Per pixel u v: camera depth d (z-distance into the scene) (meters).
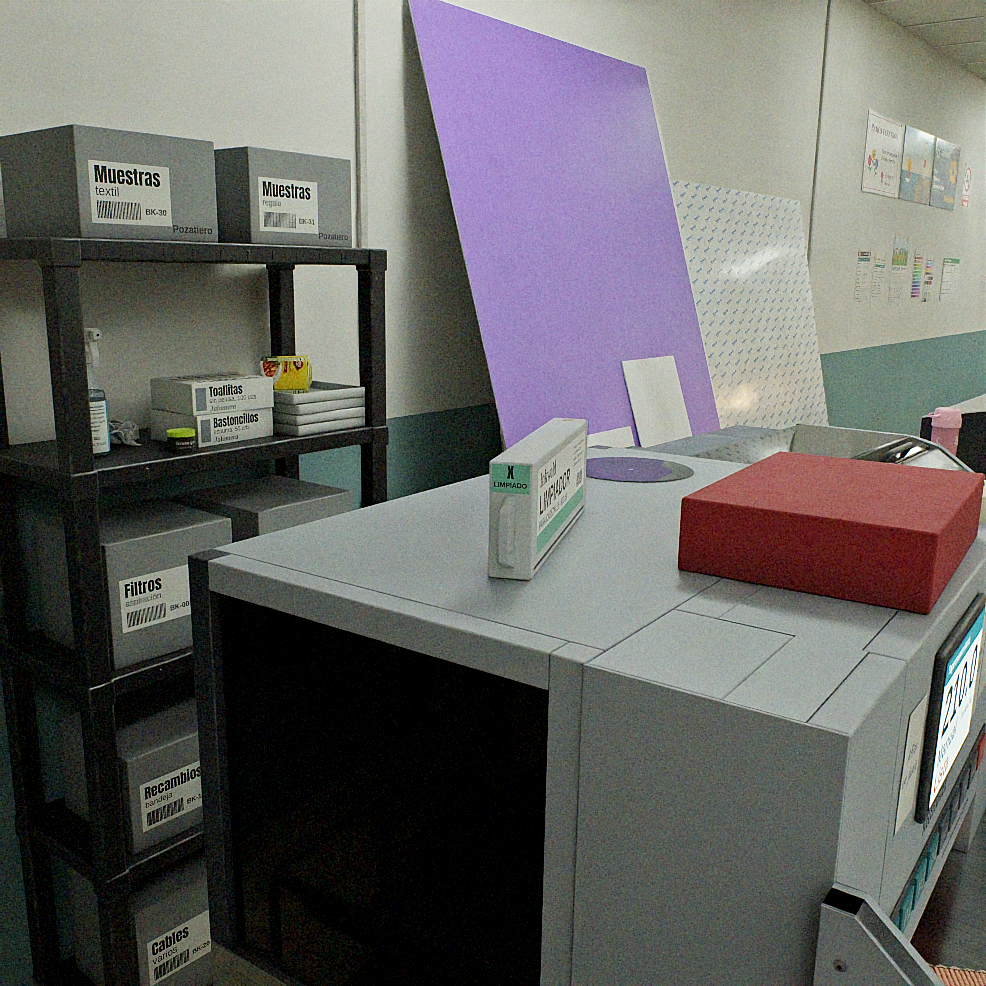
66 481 1.643
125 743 1.911
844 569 0.828
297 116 2.341
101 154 1.624
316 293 2.469
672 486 1.273
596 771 0.700
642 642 0.732
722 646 0.727
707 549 0.892
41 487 1.985
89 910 2.037
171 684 2.185
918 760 0.804
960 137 6.672
